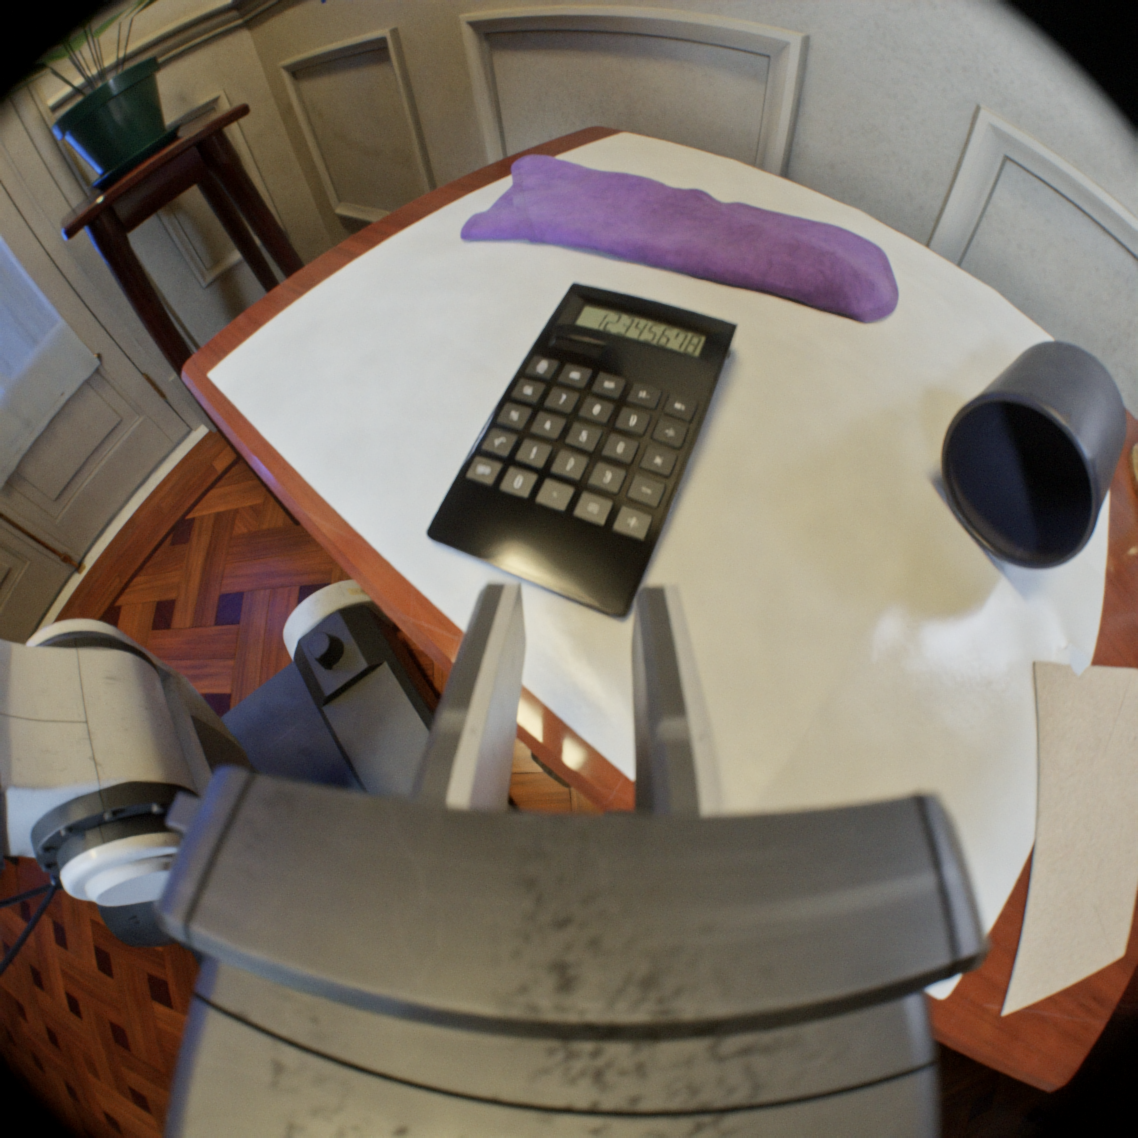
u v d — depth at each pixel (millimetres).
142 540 1073
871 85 222
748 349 233
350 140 706
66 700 201
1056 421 114
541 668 178
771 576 184
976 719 152
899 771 150
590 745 167
